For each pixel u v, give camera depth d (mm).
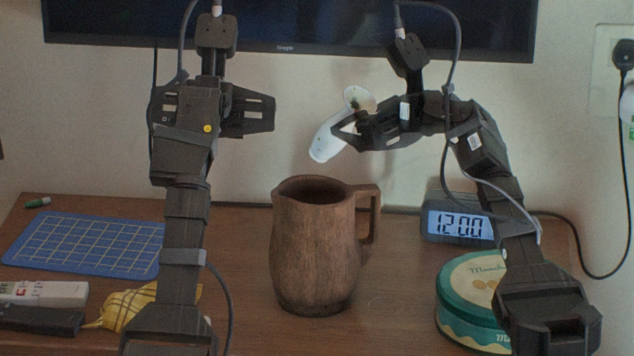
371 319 2111
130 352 1583
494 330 2004
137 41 2254
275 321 2104
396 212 2395
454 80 2314
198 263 1607
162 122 1798
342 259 2077
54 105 2403
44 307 2102
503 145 1853
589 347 1662
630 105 2225
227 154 2410
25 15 2340
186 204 1636
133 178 2447
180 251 1618
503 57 2205
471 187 2391
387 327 2092
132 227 2345
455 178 2387
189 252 1614
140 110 2391
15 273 2222
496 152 1815
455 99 1912
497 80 2307
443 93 1891
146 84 2370
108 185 2457
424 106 1904
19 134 2433
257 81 2348
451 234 2296
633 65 2243
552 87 2303
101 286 2189
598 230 2402
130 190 2457
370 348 2044
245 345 2049
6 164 2459
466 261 2128
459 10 2180
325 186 2125
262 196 2437
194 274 1613
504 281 1702
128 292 2125
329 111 2358
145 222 2360
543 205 2392
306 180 2122
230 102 1740
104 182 2456
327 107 2356
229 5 2213
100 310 2116
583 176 2363
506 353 2016
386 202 2419
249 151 2404
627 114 2232
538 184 2377
